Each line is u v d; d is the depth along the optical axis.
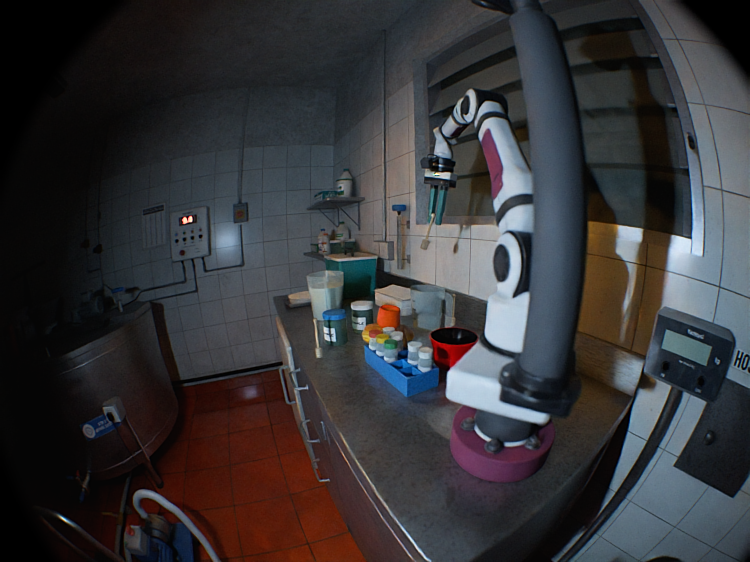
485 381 0.272
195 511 0.904
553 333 0.214
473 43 0.722
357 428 0.470
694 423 0.318
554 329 0.213
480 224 0.942
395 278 1.407
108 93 0.531
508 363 0.285
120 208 1.217
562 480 0.315
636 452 0.460
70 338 0.658
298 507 1.105
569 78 0.141
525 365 0.242
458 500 0.314
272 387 2.204
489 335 0.343
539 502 0.287
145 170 1.253
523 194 0.290
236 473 1.248
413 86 0.986
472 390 0.280
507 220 0.313
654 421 0.424
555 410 0.216
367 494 0.418
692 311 0.335
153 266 1.529
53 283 0.890
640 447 0.452
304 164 1.947
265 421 1.758
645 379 0.454
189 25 0.463
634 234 0.474
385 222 1.428
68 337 0.666
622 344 0.510
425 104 1.030
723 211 0.215
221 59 0.944
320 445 0.838
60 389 0.466
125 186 1.185
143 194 1.312
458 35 0.703
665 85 0.235
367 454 0.407
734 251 0.212
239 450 1.437
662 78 0.233
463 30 0.660
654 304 0.423
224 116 1.463
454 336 0.730
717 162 0.186
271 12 0.657
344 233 1.796
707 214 0.257
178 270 1.661
